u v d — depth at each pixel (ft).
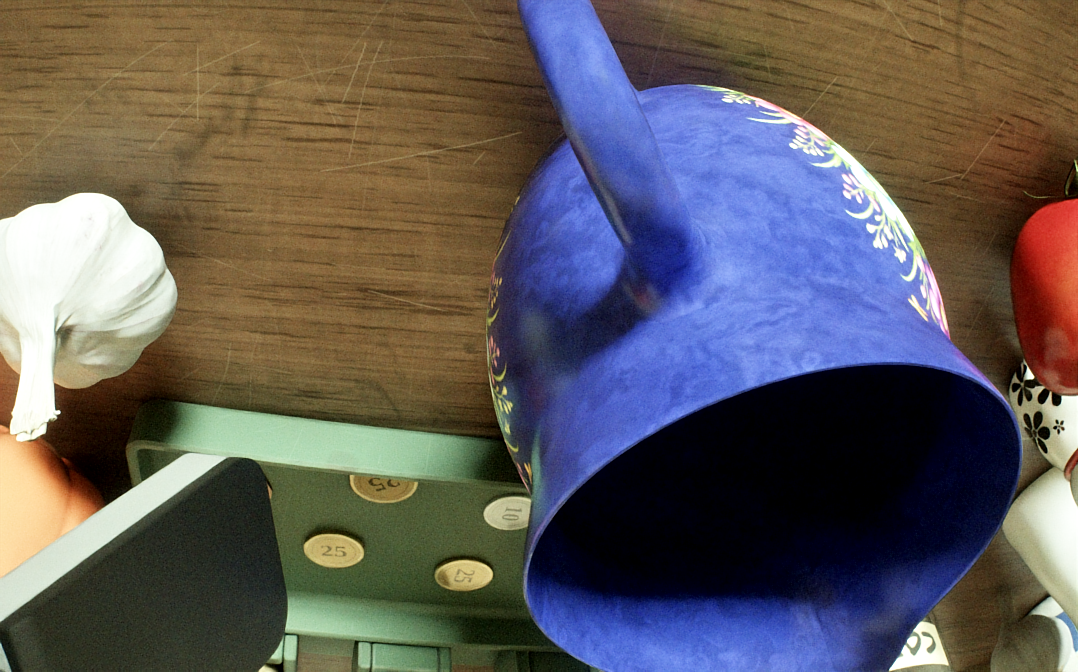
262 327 0.821
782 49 0.660
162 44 0.610
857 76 0.680
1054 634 1.211
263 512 0.263
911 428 0.576
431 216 0.751
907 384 0.597
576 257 0.477
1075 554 1.055
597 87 0.350
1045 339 0.721
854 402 0.658
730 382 0.362
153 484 0.229
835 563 0.590
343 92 0.661
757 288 0.414
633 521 0.655
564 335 0.467
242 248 0.755
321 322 0.823
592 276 0.463
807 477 0.660
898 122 0.713
